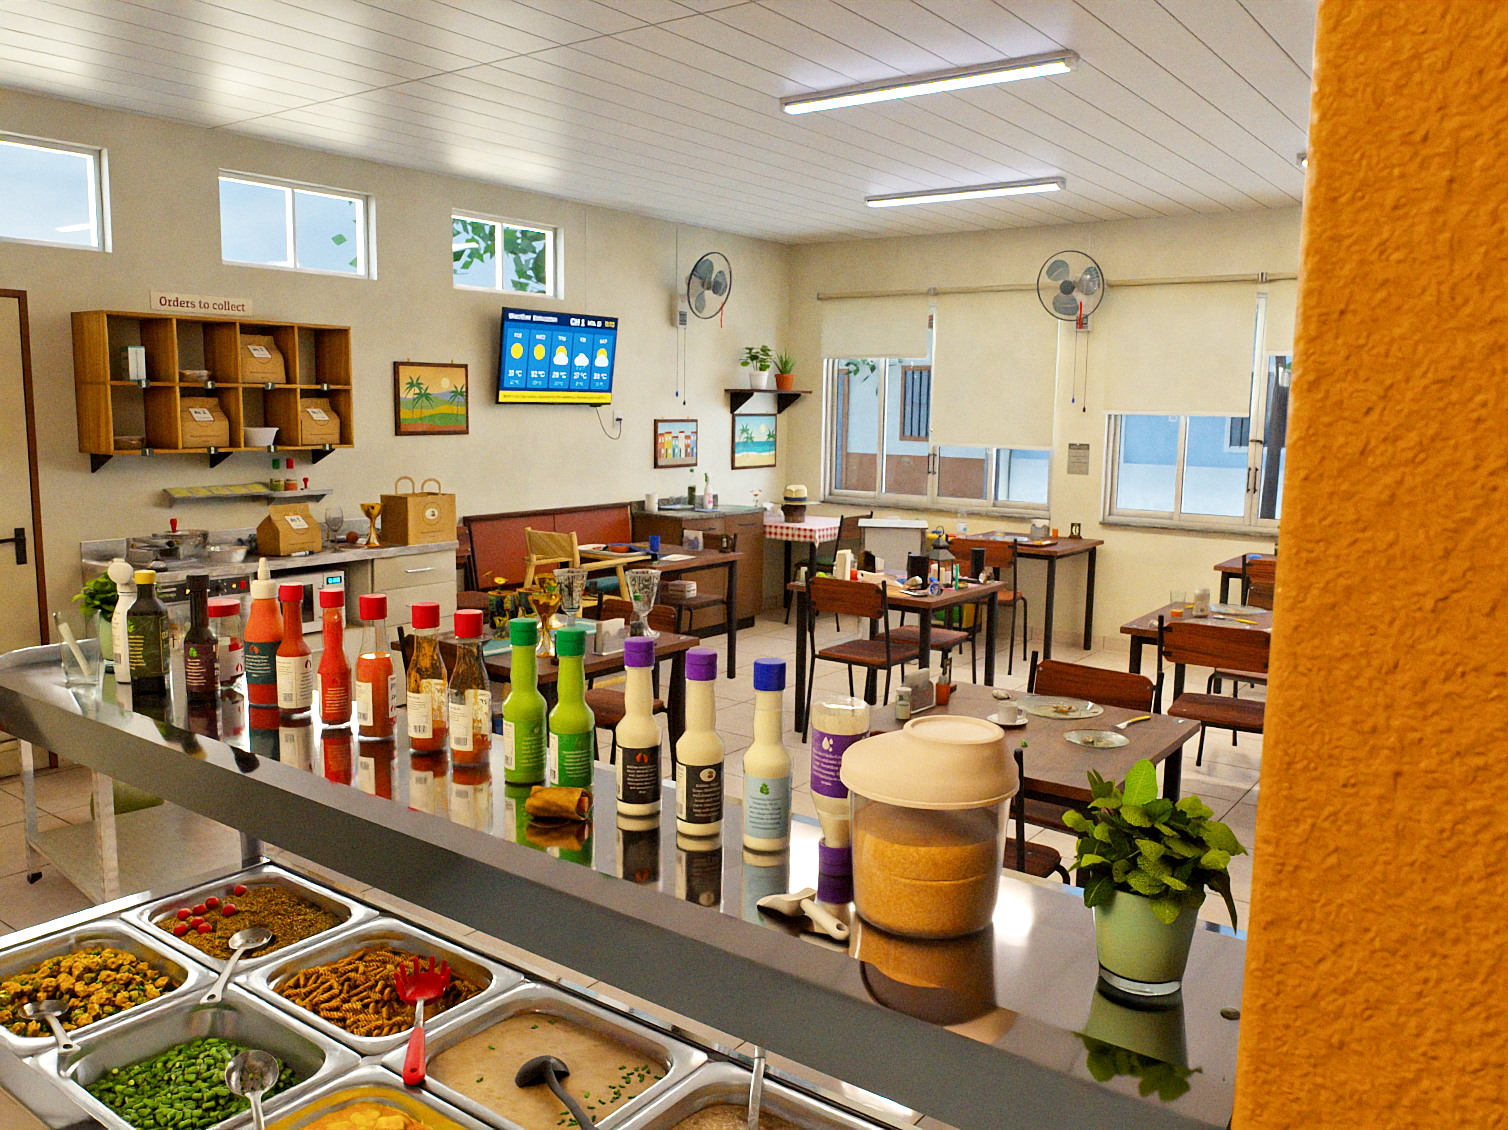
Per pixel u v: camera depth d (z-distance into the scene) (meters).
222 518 5.645
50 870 4.033
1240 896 3.981
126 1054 1.514
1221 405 7.356
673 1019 3.138
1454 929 0.342
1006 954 0.875
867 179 6.421
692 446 8.420
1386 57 0.330
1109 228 7.700
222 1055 1.503
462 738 1.290
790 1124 1.380
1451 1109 0.347
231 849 3.837
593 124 5.222
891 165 6.030
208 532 5.394
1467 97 0.320
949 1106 0.760
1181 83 4.395
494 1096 1.419
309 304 5.909
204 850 3.824
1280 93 4.506
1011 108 4.820
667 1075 1.431
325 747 1.361
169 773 1.352
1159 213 7.381
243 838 2.074
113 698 1.560
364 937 1.800
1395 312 0.335
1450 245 0.326
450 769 1.288
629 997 3.250
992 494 8.444
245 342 5.480
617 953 0.939
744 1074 1.434
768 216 7.781
